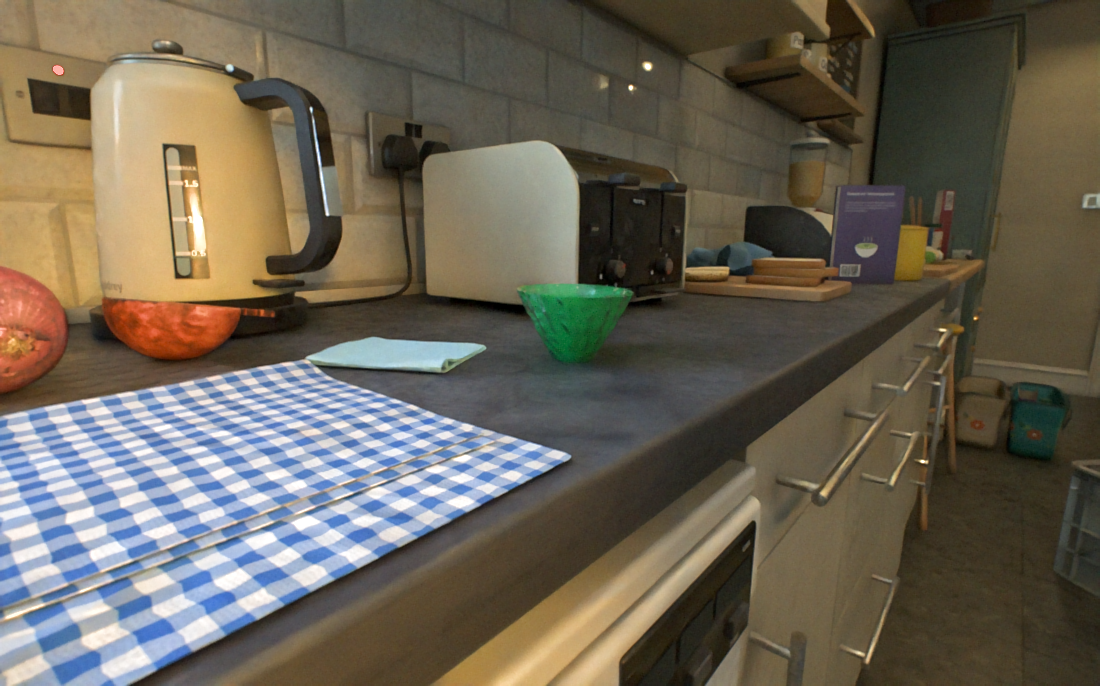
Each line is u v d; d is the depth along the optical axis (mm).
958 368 3143
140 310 350
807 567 616
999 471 2437
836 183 2730
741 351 454
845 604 856
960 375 3144
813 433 559
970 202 3005
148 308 351
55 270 549
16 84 508
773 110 1965
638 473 242
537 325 579
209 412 265
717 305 764
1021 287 3766
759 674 518
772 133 1986
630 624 265
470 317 633
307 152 487
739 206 1841
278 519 174
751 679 499
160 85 448
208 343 382
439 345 446
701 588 314
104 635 125
